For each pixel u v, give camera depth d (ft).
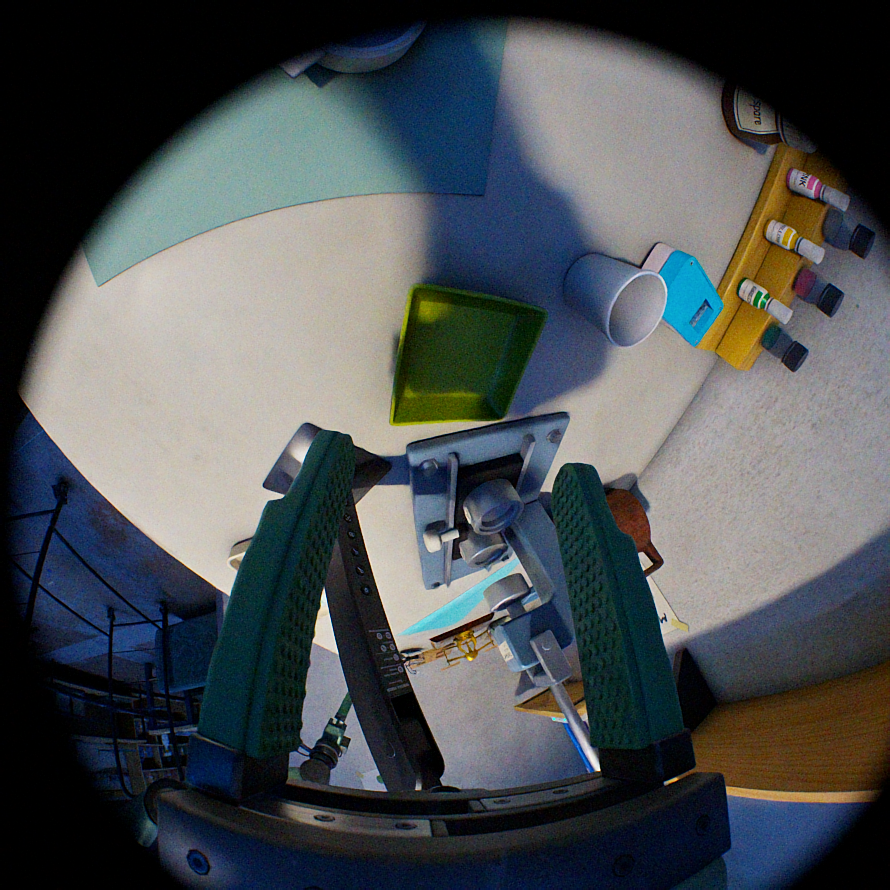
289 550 0.204
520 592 0.967
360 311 0.418
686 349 0.886
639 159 0.309
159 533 0.485
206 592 4.713
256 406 0.445
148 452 0.354
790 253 0.463
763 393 0.903
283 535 0.207
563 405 0.867
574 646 3.111
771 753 0.667
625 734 0.182
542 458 0.978
